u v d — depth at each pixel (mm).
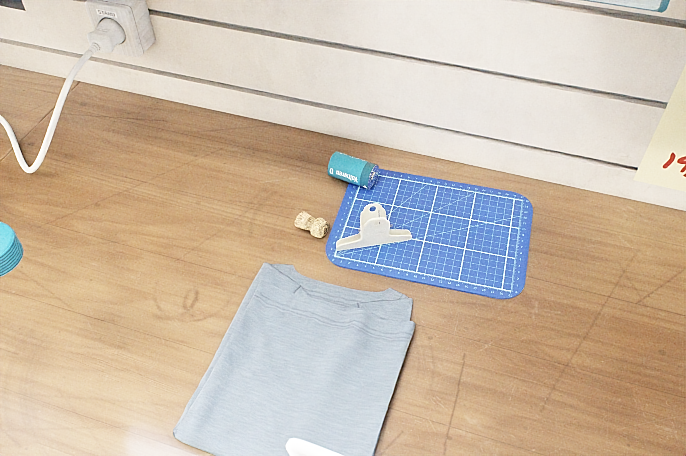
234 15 860
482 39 770
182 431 644
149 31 914
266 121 979
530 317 744
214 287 777
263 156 928
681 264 792
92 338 732
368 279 782
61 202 872
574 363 705
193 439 640
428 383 691
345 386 677
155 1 886
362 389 677
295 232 833
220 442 637
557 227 833
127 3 865
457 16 759
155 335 734
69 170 913
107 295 771
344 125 935
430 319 744
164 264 801
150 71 988
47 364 711
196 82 969
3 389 692
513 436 651
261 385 672
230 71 932
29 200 875
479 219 840
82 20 954
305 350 707
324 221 815
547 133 833
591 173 855
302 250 813
